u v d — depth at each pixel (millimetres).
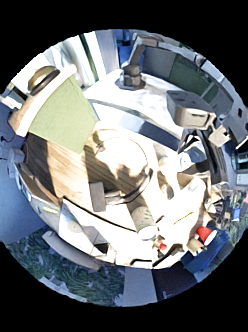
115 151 296
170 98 56
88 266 233
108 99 373
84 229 272
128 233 260
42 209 305
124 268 697
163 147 285
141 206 276
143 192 279
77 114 193
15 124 62
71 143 232
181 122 61
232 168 833
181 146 164
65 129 182
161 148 286
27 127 76
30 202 316
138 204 277
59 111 133
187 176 270
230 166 851
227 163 874
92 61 476
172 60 490
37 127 101
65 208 284
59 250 260
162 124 361
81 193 294
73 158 307
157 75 1149
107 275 491
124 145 296
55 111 123
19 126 58
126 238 258
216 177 67
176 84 1052
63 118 156
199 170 100
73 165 305
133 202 279
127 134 298
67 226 222
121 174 289
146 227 166
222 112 382
